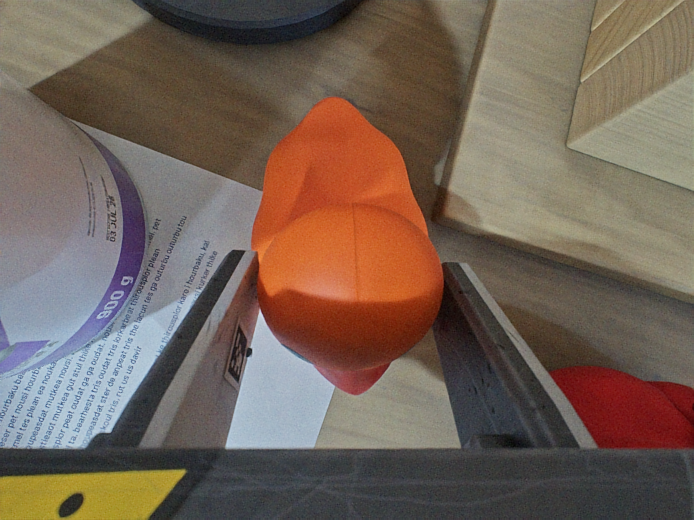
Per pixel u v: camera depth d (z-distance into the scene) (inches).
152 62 5.85
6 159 2.92
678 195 5.98
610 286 6.43
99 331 5.11
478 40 6.42
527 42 5.94
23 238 3.10
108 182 4.54
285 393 5.54
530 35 5.96
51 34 5.70
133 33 5.86
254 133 5.93
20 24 5.66
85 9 5.81
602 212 5.77
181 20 5.60
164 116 5.78
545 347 6.15
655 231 5.85
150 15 5.93
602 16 5.78
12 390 5.09
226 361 2.64
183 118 5.81
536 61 5.92
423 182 6.20
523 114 5.79
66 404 5.16
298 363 5.61
